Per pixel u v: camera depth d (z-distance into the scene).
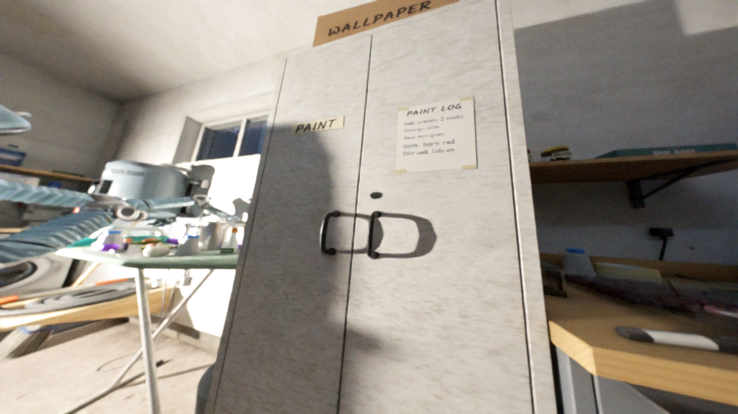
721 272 0.440
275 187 0.372
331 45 0.415
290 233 0.336
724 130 0.508
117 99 1.765
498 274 0.227
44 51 1.278
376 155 0.317
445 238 0.255
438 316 0.237
